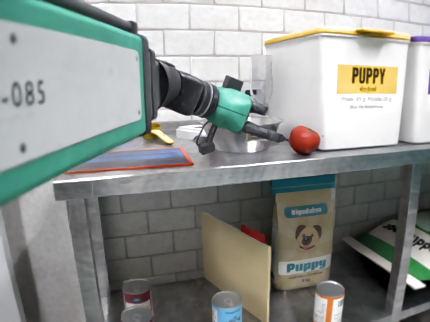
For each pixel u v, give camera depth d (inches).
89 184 22.66
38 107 6.14
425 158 31.19
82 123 7.93
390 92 30.69
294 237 40.39
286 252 40.67
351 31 27.83
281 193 40.71
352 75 29.06
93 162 26.62
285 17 42.93
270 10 42.16
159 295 41.44
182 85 21.39
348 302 39.07
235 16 41.07
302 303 39.40
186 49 40.16
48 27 6.40
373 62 29.43
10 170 5.41
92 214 38.46
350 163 28.57
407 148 31.05
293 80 33.06
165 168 25.04
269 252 34.00
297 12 43.27
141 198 42.16
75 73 7.52
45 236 39.70
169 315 37.63
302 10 43.48
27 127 5.81
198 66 40.99
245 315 37.58
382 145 31.89
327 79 28.48
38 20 6.04
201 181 24.98
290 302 39.70
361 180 51.61
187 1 39.03
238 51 42.05
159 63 17.34
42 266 40.25
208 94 22.12
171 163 25.90
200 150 24.48
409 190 33.05
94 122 8.58
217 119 23.23
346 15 45.48
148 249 43.73
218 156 28.74
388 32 27.87
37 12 5.98
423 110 32.22
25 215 38.51
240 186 45.77
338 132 29.98
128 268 43.44
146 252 43.73
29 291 40.31
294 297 40.65
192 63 40.71
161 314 37.78
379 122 31.11
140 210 42.42
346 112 29.73
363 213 53.06
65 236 40.44
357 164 28.81
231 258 39.56
